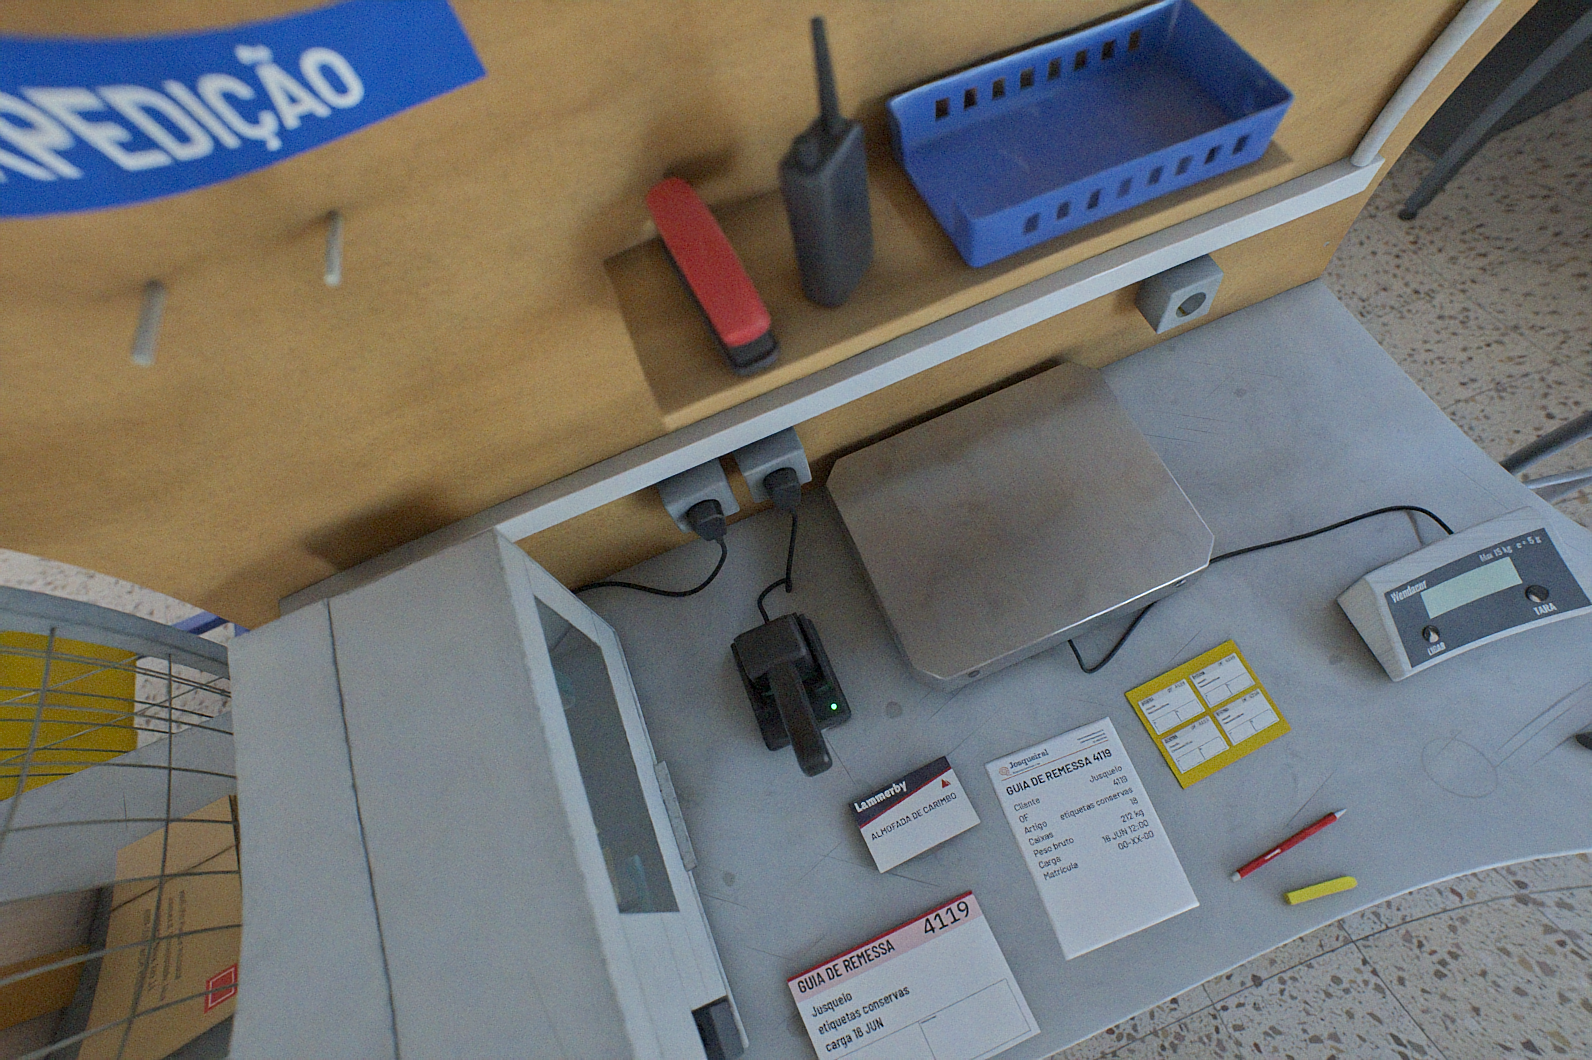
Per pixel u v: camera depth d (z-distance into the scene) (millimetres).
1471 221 2141
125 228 465
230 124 437
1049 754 877
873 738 910
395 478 732
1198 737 860
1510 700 834
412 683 659
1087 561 877
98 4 397
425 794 619
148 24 403
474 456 749
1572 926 1500
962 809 854
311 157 464
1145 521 887
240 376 572
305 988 570
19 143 431
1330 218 960
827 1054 779
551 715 657
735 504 901
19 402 538
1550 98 2060
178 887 851
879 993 797
